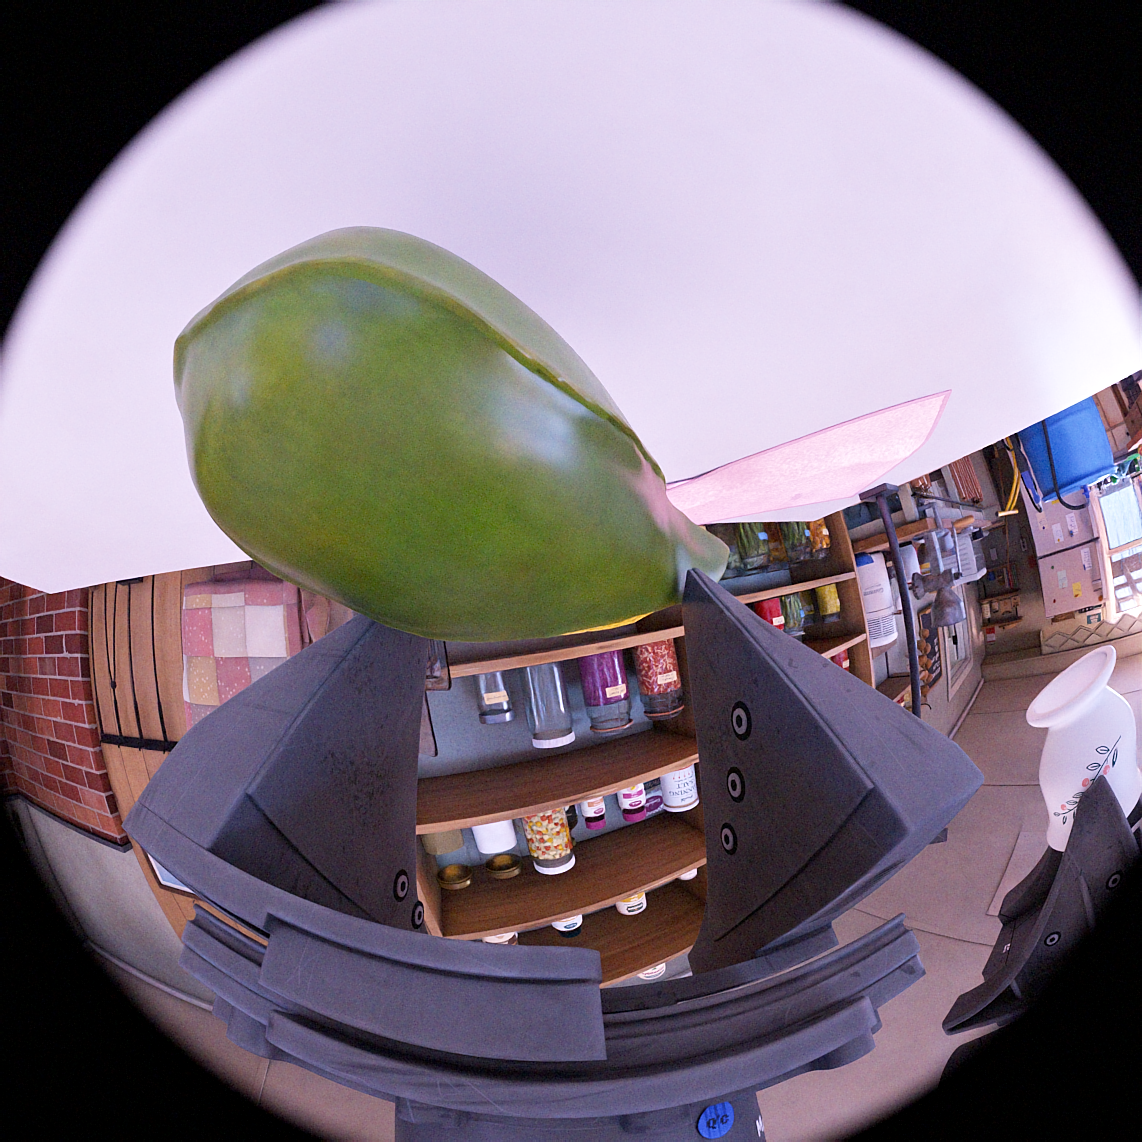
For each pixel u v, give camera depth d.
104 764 0.347
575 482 0.054
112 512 0.130
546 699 0.950
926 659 1.552
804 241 0.097
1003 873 0.440
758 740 0.058
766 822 0.051
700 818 0.818
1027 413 0.205
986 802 0.924
